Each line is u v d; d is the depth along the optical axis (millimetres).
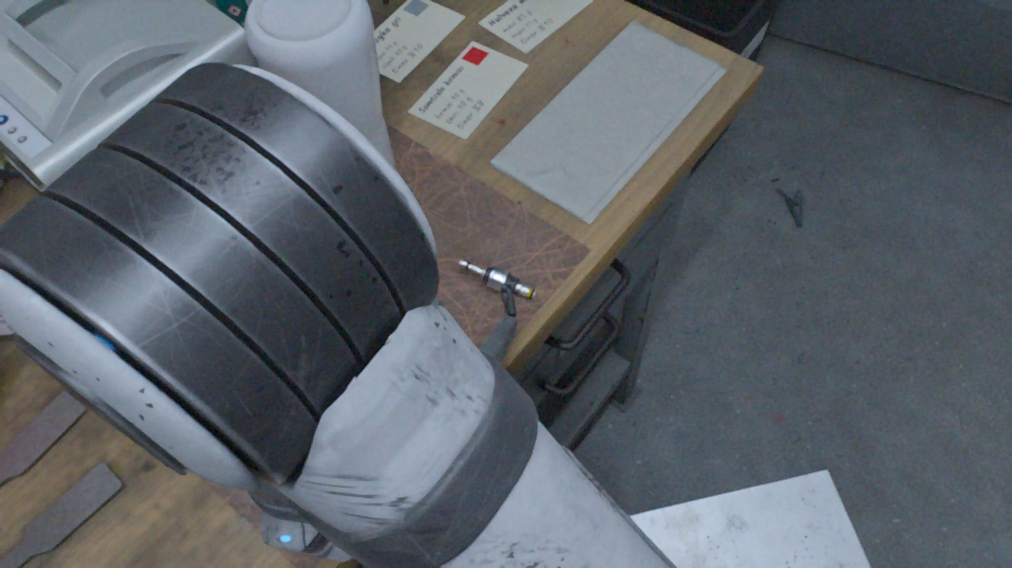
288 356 137
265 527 410
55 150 620
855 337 1680
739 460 1552
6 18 661
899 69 2052
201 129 140
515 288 716
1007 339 1664
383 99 860
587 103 840
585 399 1418
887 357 1653
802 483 657
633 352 1414
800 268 1773
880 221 1830
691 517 646
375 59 672
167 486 646
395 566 165
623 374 1442
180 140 139
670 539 638
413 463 156
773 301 1733
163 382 128
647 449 1571
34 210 137
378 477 154
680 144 812
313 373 143
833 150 1944
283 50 611
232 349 131
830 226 1829
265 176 137
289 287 136
